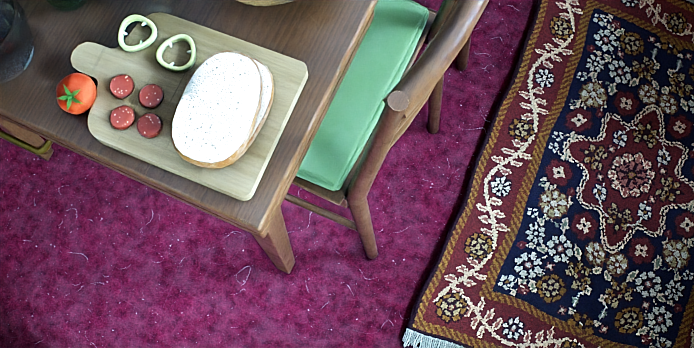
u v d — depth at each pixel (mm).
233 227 1658
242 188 873
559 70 1758
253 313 1603
